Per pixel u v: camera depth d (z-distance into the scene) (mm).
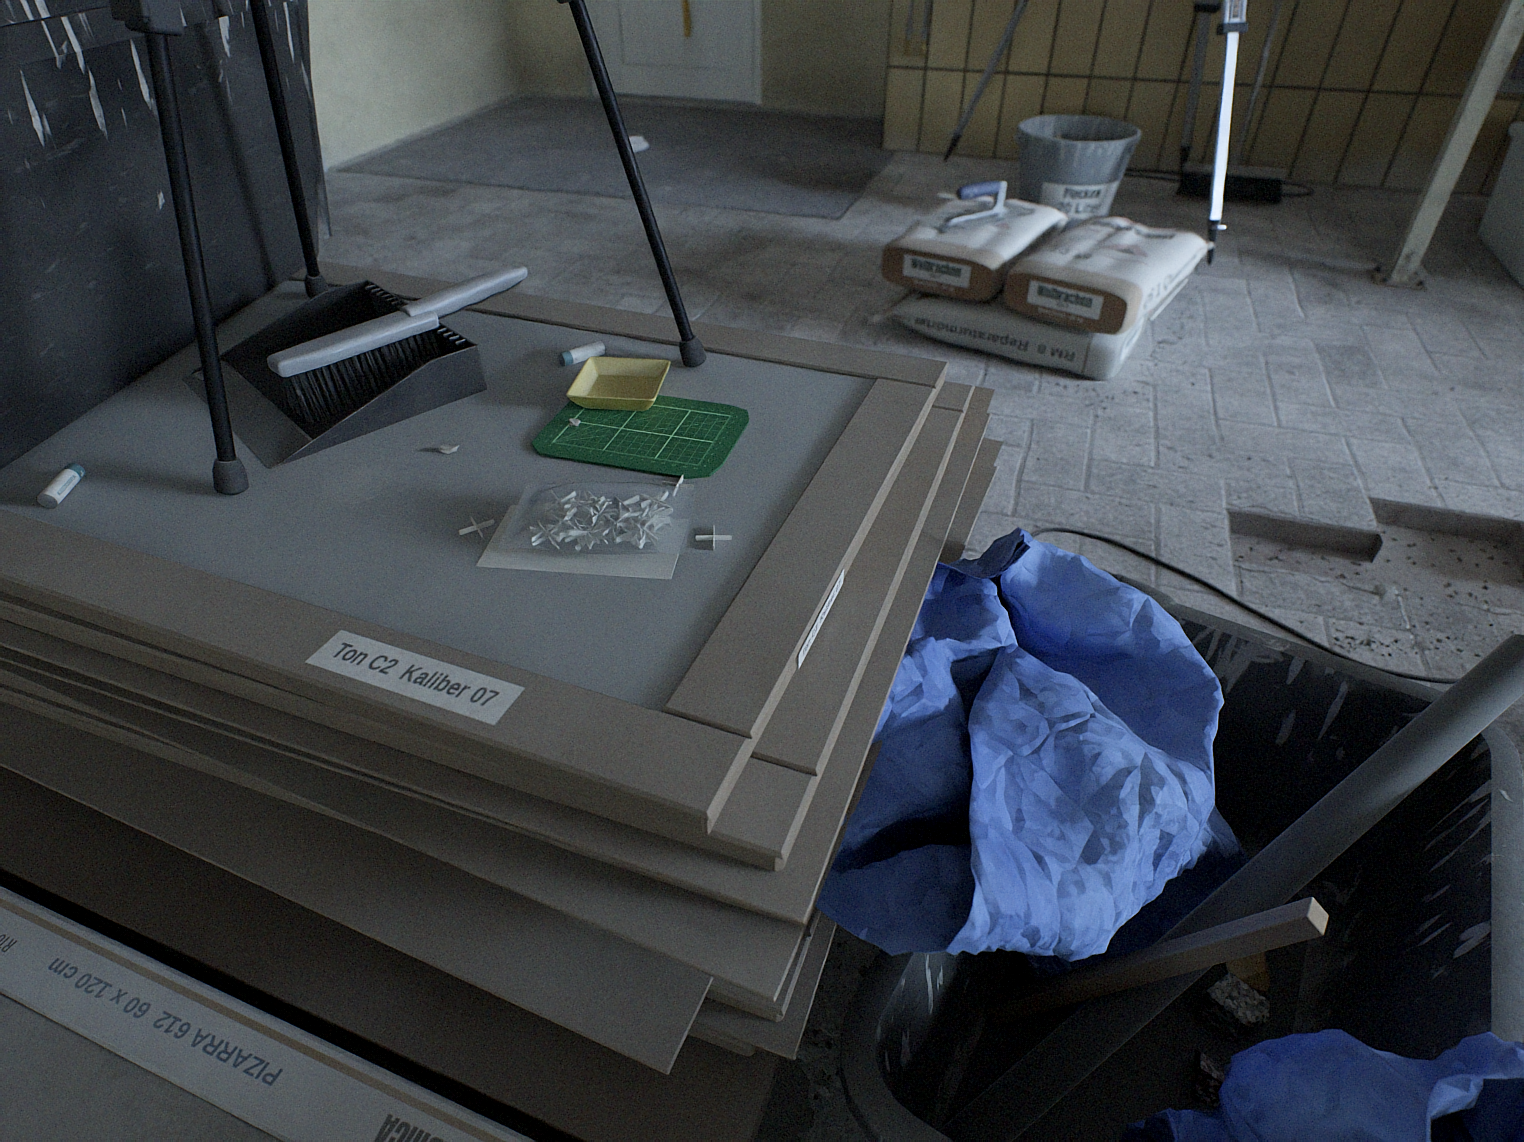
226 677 623
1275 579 1467
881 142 3570
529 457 804
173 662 638
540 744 539
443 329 907
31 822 873
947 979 779
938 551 766
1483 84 2149
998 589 859
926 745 672
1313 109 3068
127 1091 644
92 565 679
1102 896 596
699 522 724
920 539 779
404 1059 846
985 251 2028
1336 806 828
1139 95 3202
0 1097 641
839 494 746
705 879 523
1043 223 2222
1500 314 2287
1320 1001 892
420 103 3860
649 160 3488
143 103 845
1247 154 3203
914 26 3296
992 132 3422
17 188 737
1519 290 2409
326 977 750
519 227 2882
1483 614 1397
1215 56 3066
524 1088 681
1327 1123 549
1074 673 799
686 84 4295
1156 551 1528
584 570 675
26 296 769
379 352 891
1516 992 662
